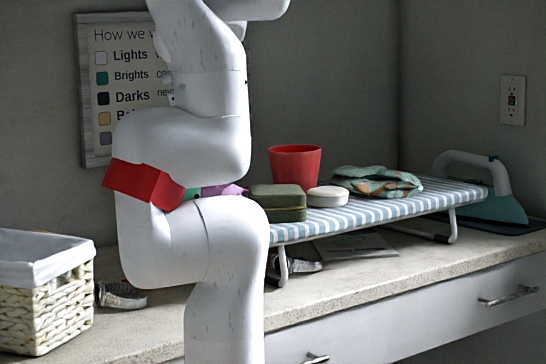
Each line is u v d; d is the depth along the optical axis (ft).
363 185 5.912
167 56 4.609
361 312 5.295
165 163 3.234
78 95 6.029
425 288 5.608
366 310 5.318
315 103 7.313
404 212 5.682
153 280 3.294
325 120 7.404
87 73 5.991
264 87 6.978
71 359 4.287
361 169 6.265
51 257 4.292
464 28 7.194
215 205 3.409
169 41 3.348
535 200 6.883
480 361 7.408
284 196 5.253
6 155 5.805
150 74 6.319
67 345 4.464
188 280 3.377
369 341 5.372
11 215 5.884
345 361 5.273
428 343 5.700
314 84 7.278
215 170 3.342
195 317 3.462
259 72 6.929
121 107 6.219
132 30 6.185
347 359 5.281
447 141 7.498
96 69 6.065
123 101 6.222
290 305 4.981
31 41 5.797
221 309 3.415
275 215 5.267
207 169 3.322
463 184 6.267
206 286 3.509
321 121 7.379
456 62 7.306
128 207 3.255
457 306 5.821
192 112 3.332
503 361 7.216
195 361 3.492
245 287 3.421
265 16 3.558
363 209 5.586
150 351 4.416
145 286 3.326
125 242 3.303
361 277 5.455
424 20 7.514
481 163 6.634
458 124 7.379
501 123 7.018
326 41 7.289
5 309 4.295
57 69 5.931
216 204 3.415
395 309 5.469
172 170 3.258
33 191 5.952
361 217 5.463
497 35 6.950
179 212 3.340
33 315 4.241
